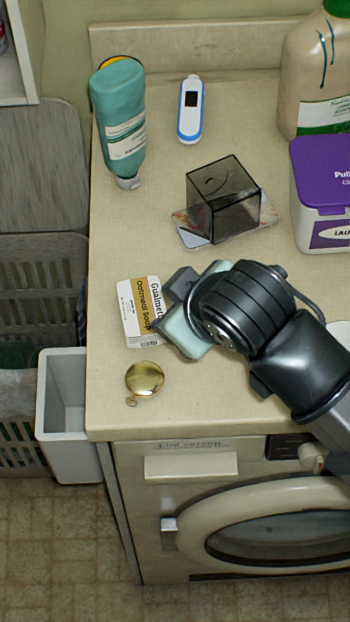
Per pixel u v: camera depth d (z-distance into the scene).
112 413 1.081
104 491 1.984
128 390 1.090
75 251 1.722
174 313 0.830
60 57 1.385
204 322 0.737
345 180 1.113
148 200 1.260
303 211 1.117
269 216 1.232
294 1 1.309
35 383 1.510
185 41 1.346
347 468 0.750
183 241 1.211
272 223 1.226
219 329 0.720
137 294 1.134
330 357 0.723
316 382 0.719
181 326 0.827
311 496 1.289
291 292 0.729
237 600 1.848
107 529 1.936
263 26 1.326
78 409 1.421
